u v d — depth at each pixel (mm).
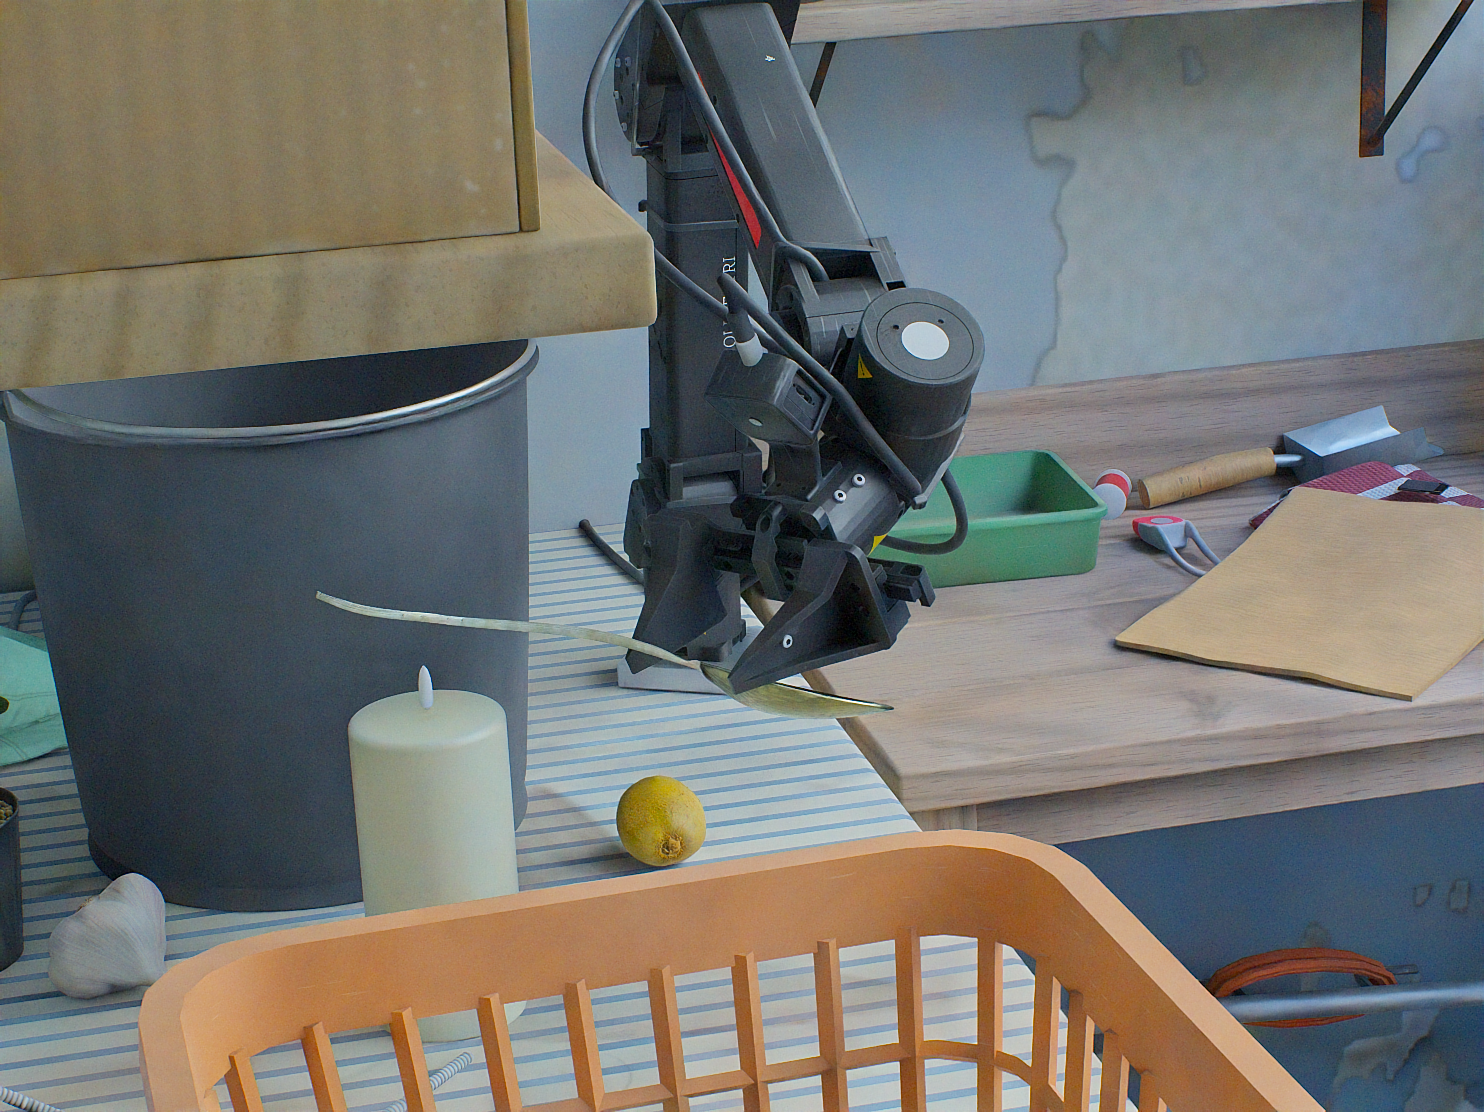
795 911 1112
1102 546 2133
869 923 1121
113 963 1429
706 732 1760
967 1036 1375
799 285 1487
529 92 530
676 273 1465
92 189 517
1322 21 2215
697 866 1113
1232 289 2264
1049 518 2046
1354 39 2226
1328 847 2438
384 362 1704
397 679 1511
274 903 1537
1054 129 2189
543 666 1882
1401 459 2224
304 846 1526
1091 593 2034
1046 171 2199
